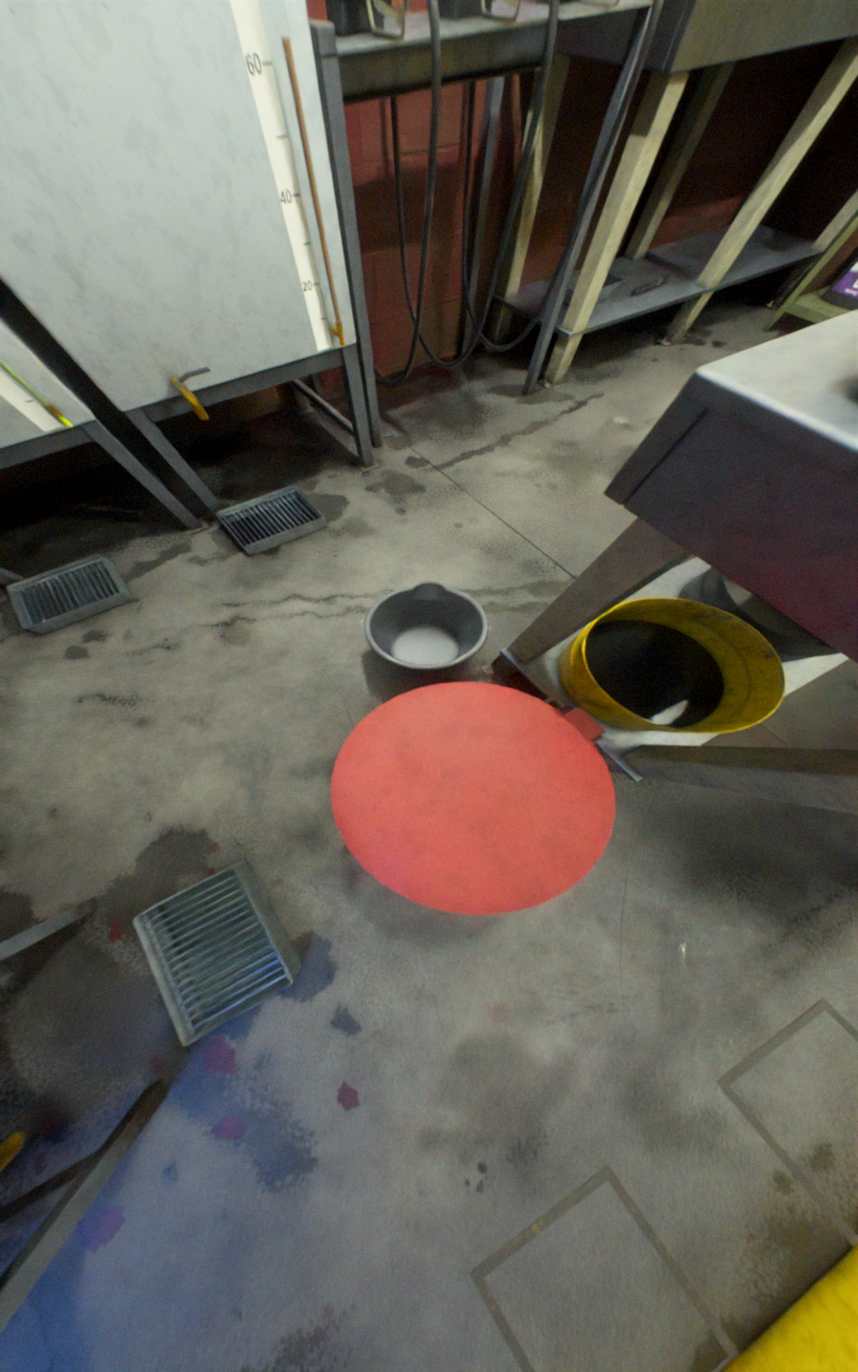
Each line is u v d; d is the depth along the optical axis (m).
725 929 0.783
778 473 0.213
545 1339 0.574
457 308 1.534
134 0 0.470
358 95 0.813
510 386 1.602
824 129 1.470
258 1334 0.584
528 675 0.832
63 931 0.817
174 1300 0.600
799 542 0.227
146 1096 0.679
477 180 1.180
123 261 0.663
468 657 0.812
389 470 1.404
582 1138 0.662
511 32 0.828
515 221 1.289
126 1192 0.651
